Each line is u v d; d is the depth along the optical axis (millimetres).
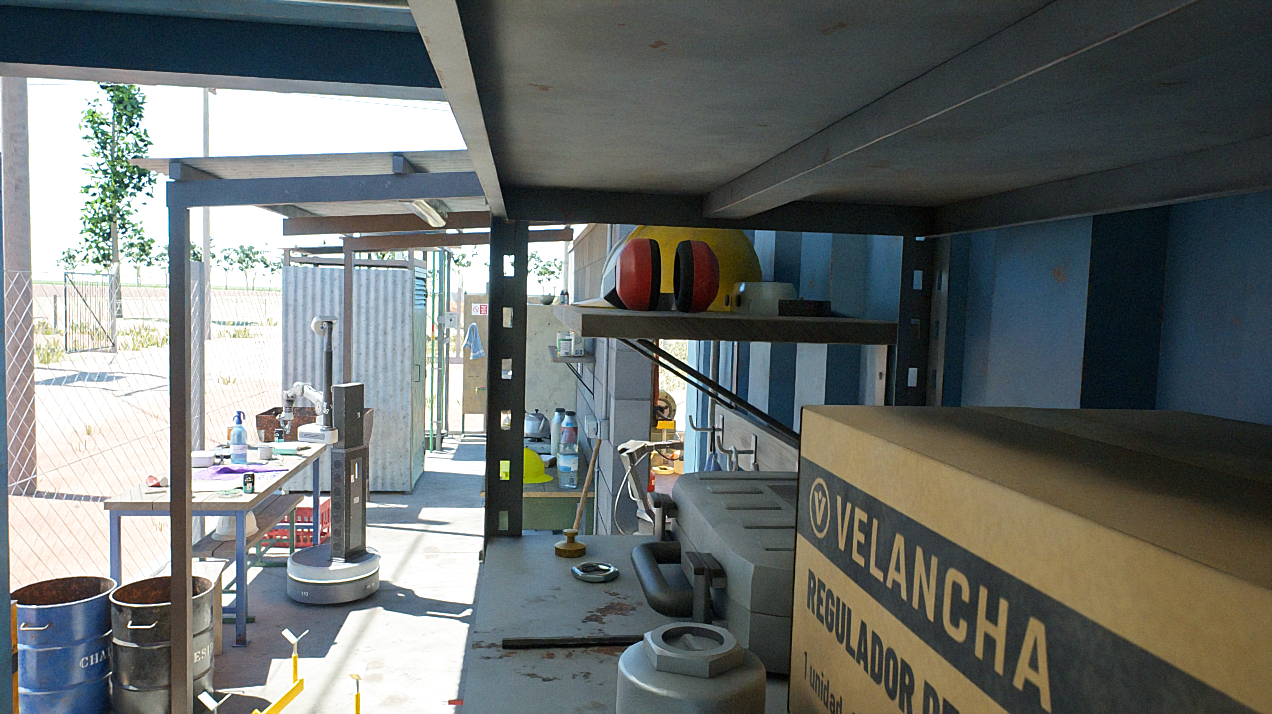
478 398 10877
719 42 343
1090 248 648
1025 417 457
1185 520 240
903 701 352
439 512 7151
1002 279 767
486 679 532
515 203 828
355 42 1940
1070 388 668
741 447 1572
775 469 1358
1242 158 502
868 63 366
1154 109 432
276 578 5406
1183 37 253
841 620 420
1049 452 348
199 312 5702
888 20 310
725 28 325
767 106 452
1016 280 745
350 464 5005
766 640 533
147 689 3510
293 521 5622
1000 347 768
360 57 1943
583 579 718
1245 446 381
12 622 3311
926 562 336
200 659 3646
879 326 907
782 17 311
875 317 1043
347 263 6549
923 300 887
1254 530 231
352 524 5049
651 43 347
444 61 268
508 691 517
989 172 647
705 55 362
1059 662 254
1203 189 530
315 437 4925
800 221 863
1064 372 676
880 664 374
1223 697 196
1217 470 319
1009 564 281
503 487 849
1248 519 243
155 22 1886
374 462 7668
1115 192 610
